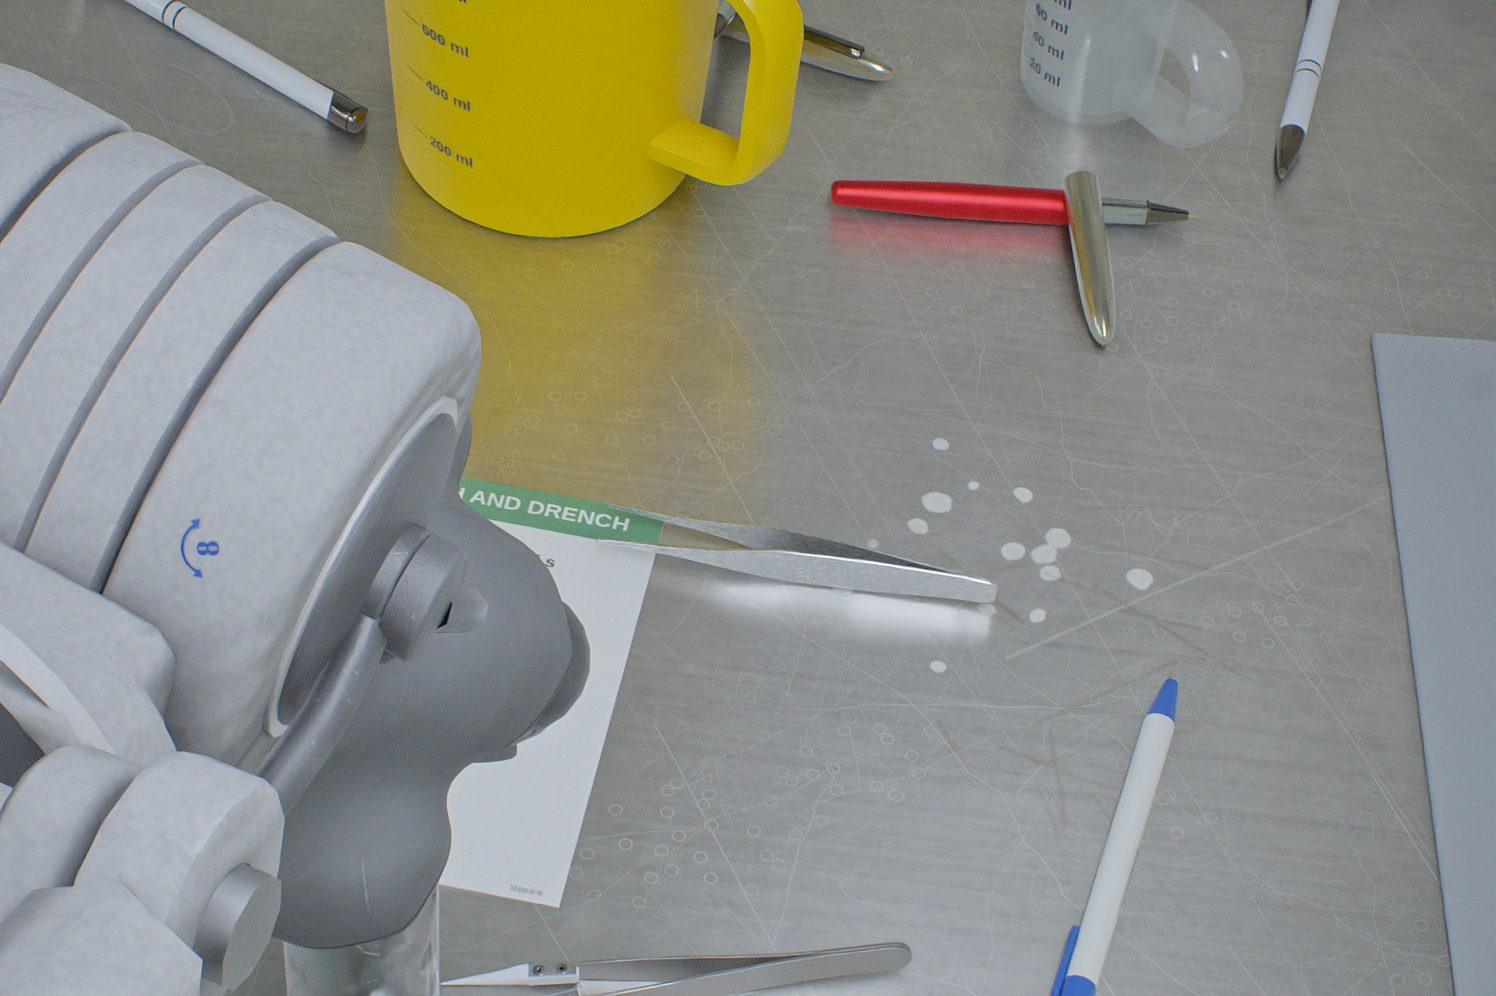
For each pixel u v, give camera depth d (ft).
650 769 3.166
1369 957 3.080
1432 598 3.353
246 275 1.282
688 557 3.310
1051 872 3.119
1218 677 3.283
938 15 3.897
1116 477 3.445
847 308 3.578
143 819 0.946
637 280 3.586
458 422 1.408
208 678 1.261
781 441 3.448
